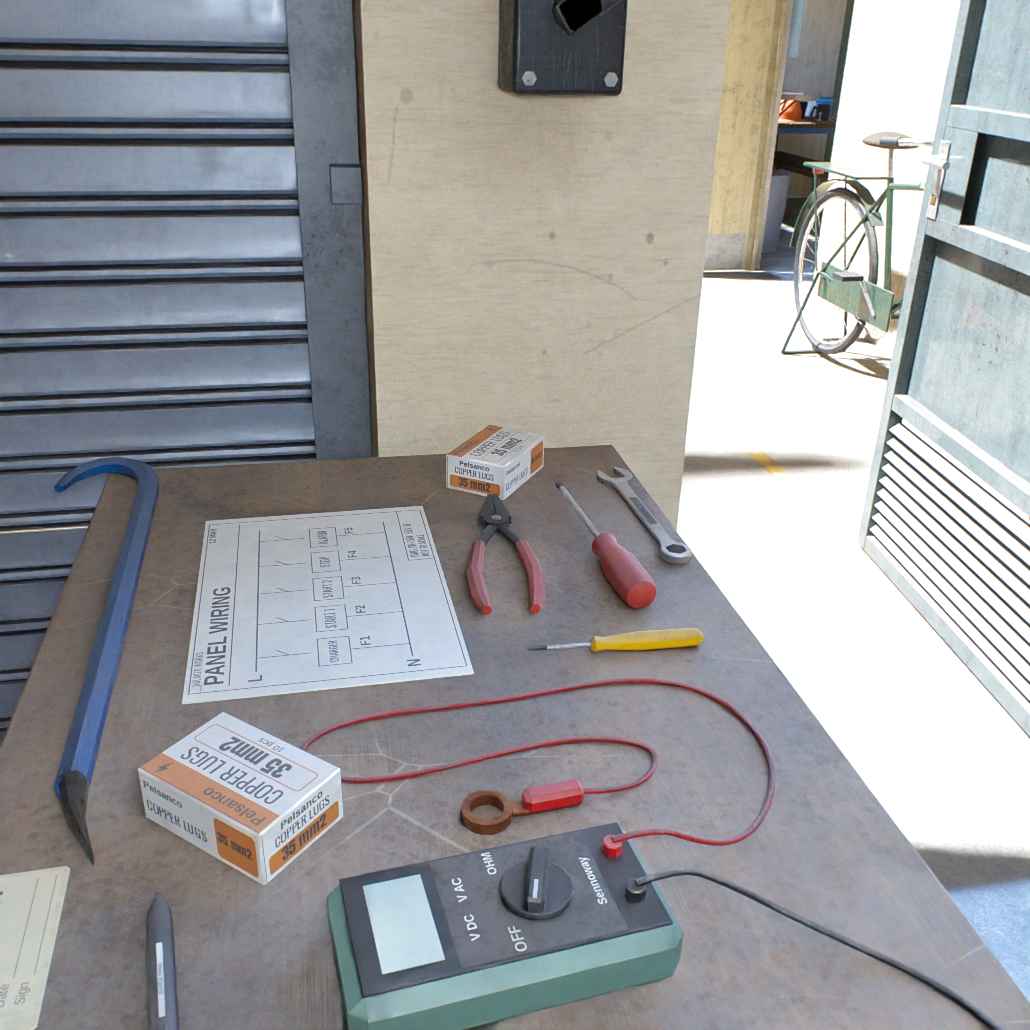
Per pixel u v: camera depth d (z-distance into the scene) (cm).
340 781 60.9
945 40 401.4
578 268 114.1
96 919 54.8
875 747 203.7
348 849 59.9
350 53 110.1
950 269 237.1
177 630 80.8
